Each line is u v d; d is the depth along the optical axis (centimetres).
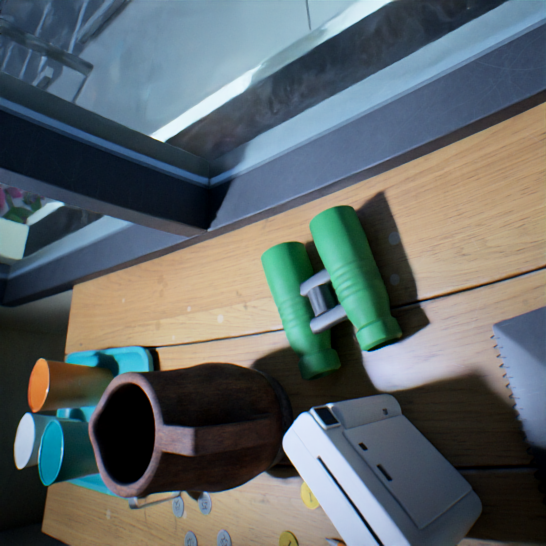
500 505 28.0
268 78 74.7
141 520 49.1
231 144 73.9
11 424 137.2
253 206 57.6
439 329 37.8
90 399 60.3
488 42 44.5
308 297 44.7
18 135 45.8
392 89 50.5
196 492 45.9
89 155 52.1
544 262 34.4
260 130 70.3
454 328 36.9
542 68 39.3
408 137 46.4
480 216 40.1
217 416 36.4
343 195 51.9
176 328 60.9
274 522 38.4
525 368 30.7
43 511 131.0
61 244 93.9
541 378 29.6
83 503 57.5
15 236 122.2
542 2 42.0
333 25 69.3
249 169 61.2
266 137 61.7
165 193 58.7
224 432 32.2
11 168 43.5
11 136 45.1
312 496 37.2
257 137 63.0
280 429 40.3
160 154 61.1
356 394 39.9
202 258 63.7
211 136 78.8
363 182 50.8
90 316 78.0
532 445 27.8
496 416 31.2
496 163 41.2
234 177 62.6
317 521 35.9
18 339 153.7
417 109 47.1
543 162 38.1
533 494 27.1
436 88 46.6
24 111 47.6
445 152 45.5
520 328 32.4
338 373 42.2
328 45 68.1
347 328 43.9
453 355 35.9
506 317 34.5
